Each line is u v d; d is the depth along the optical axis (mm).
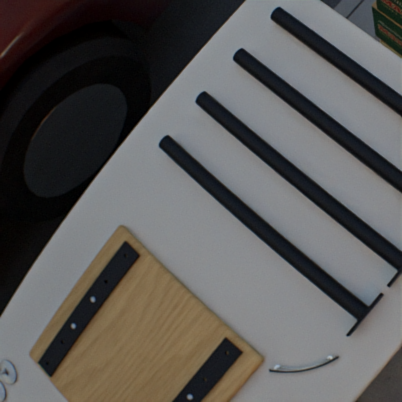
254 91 955
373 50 964
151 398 814
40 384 835
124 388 818
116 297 857
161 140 914
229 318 863
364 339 849
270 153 901
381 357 841
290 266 881
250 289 874
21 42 1203
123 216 909
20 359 847
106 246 879
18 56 1211
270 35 979
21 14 1177
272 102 948
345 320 857
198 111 950
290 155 925
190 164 902
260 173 919
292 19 959
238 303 869
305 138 931
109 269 862
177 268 885
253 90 955
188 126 944
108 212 912
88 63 1387
